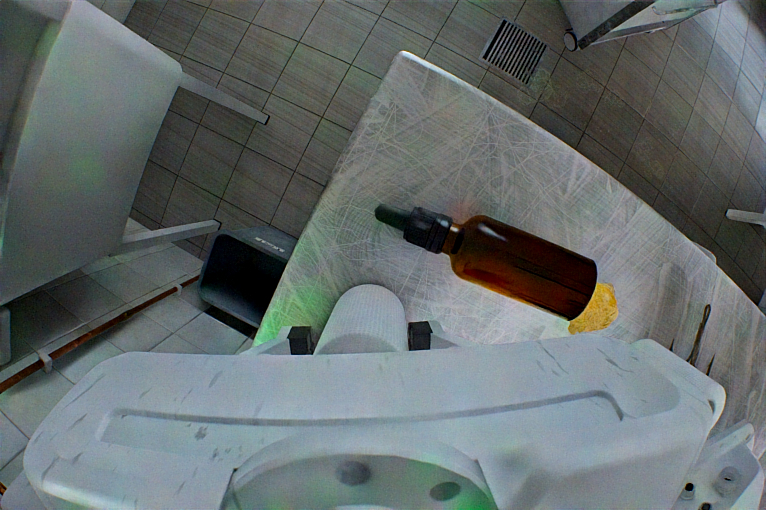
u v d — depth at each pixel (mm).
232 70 1073
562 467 53
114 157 519
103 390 87
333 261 212
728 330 224
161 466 62
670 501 61
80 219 494
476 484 61
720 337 225
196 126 1110
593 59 1057
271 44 1057
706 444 243
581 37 939
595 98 1086
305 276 214
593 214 206
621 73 1064
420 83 192
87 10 296
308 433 62
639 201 205
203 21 1031
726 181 1133
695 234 1180
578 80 1075
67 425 67
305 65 1074
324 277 214
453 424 85
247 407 88
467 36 1053
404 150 200
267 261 1203
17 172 311
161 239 847
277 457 57
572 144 1121
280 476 57
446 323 220
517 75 1077
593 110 1095
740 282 1223
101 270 800
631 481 56
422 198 205
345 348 143
